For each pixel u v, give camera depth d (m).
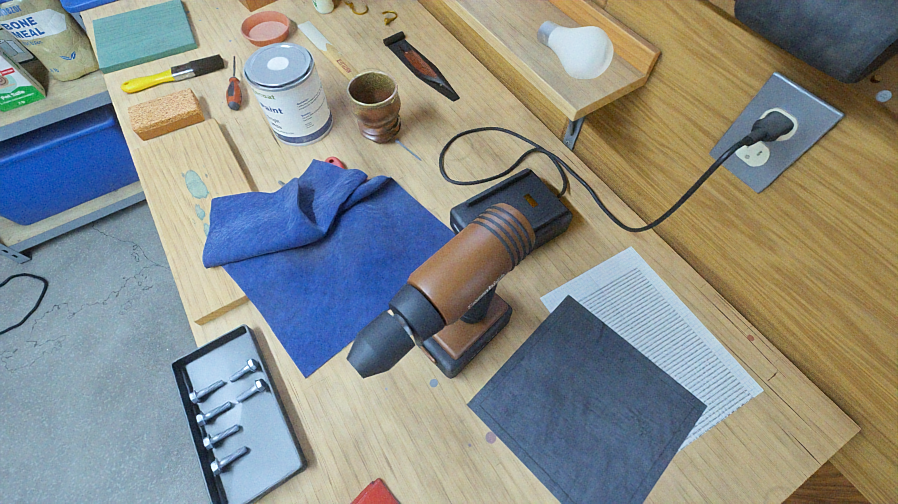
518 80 0.760
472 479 0.481
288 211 0.621
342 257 0.607
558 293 0.590
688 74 0.477
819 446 0.493
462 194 0.677
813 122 0.391
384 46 0.862
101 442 1.336
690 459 0.488
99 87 1.367
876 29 0.267
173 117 0.734
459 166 0.705
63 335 1.509
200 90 0.805
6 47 1.373
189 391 0.531
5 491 1.278
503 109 0.769
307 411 0.519
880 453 0.502
